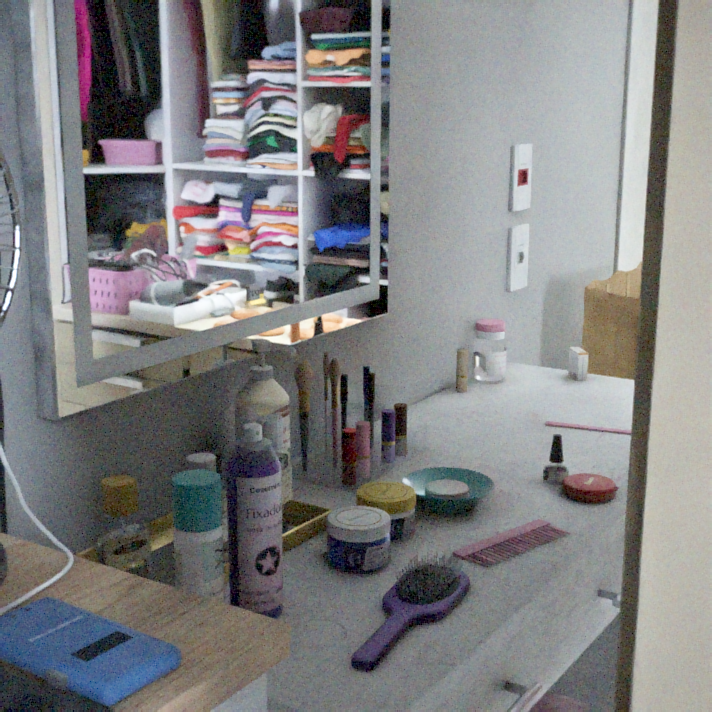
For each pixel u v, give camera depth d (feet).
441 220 6.121
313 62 4.781
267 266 4.698
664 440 0.913
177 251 4.218
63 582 2.830
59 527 4.031
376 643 3.396
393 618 3.555
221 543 3.419
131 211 3.987
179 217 4.202
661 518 0.928
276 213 4.702
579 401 6.114
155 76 3.999
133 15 3.871
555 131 7.247
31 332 3.804
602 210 8.133
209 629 2.590
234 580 3.584
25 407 3.825
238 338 4.594
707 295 0.871
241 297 4.579
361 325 5.571
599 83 7.768
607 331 7.213
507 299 6.968
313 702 3.147
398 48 5.522
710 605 0.921
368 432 4.857
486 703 3.674
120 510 3.774
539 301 7.390
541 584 3.889
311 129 4.833
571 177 7.569
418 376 6.134
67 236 3.751
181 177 4.183
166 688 2.338
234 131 4.404
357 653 3.337
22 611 2.560
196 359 4.392
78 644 2.411
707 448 0.896
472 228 6.443
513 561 4.074
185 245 4.251
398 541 4.234
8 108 3.603
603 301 7.175
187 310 4.309
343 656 3.399
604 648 5.451
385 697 3.173
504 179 6.710
